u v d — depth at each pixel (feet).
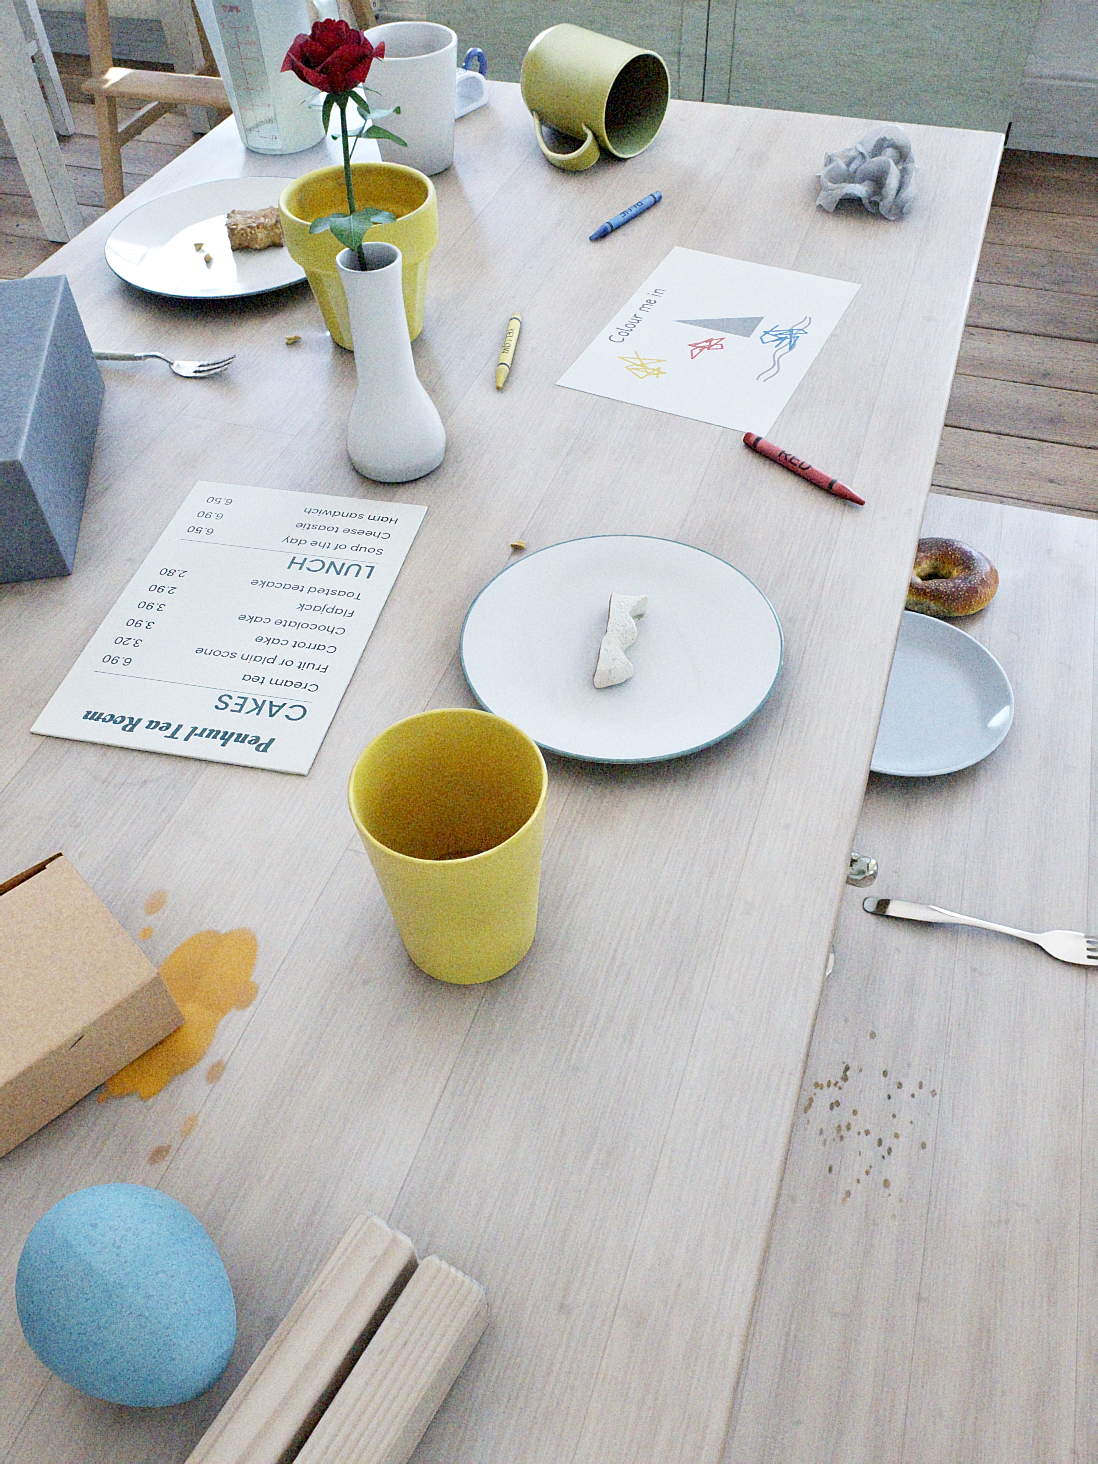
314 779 1.833
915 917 2.729
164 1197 1.270
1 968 1.467
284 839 1.757
